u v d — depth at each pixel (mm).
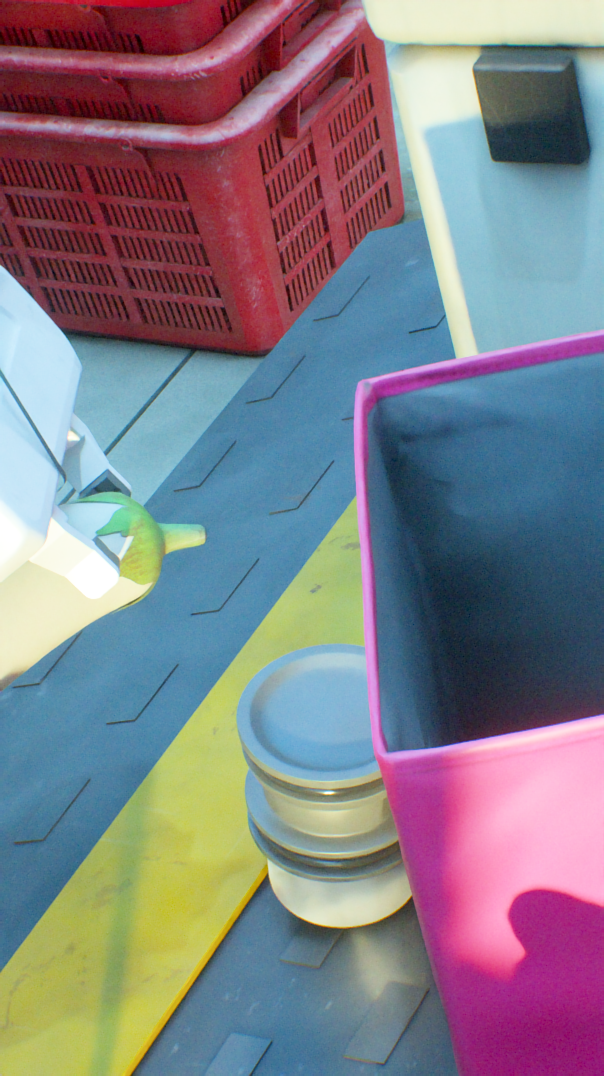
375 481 1300
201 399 3351
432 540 1367
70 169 3337
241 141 3230
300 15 3303
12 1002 1457
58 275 3471
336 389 1901
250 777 1434
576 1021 1173
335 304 2026
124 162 3283
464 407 1327
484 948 1151
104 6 3156
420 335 1909
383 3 1447
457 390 1324
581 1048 1182
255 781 1431
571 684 1411
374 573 1211
